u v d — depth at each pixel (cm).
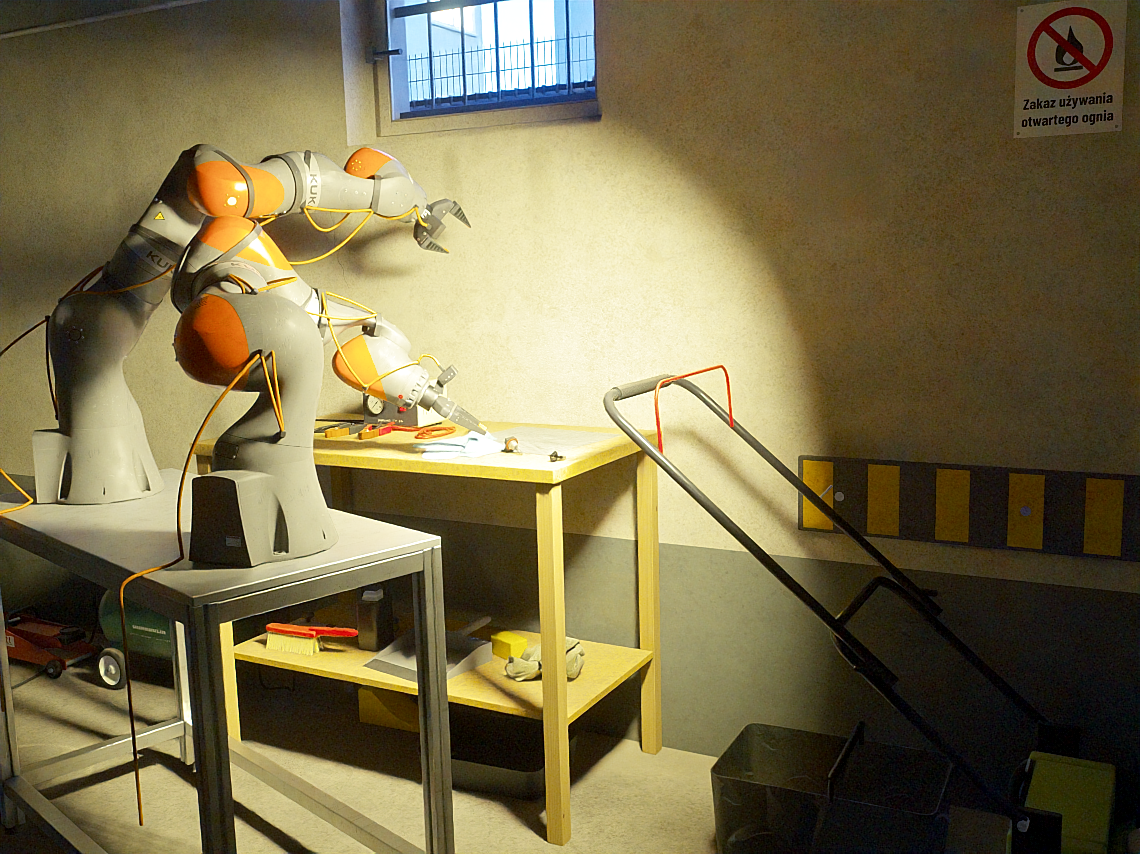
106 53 349.8
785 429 260.9
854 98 242.5
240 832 251.5
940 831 221.3
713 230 262.4
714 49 255.9
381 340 240.2
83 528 213.0
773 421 262.1
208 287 195.4
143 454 242.7
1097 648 234.9
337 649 288.0
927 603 236.3
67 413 235.1
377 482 322.3
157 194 237.8
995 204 232.0
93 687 341.8
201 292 194.5
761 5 249.3
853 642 200.8
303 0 310.1
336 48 307.0
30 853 244.9
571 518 292.6
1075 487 230.6
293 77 315.7
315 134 314.8
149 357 360.4
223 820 173.9
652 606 278.8
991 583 243.4
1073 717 239.3
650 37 262.9
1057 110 223.6
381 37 312.5
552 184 281.0
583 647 284.4
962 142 233.3
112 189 357.4
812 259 252.1
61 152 366.4
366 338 240.4
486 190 290.6
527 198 285.1
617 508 285.6
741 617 273.2
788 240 254.1
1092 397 228.4
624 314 276.6
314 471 194.2
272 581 175.6
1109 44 217.6
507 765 280.2
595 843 242.5
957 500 242.4
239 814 259.8
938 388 242.9
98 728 311.0
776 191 253.8
